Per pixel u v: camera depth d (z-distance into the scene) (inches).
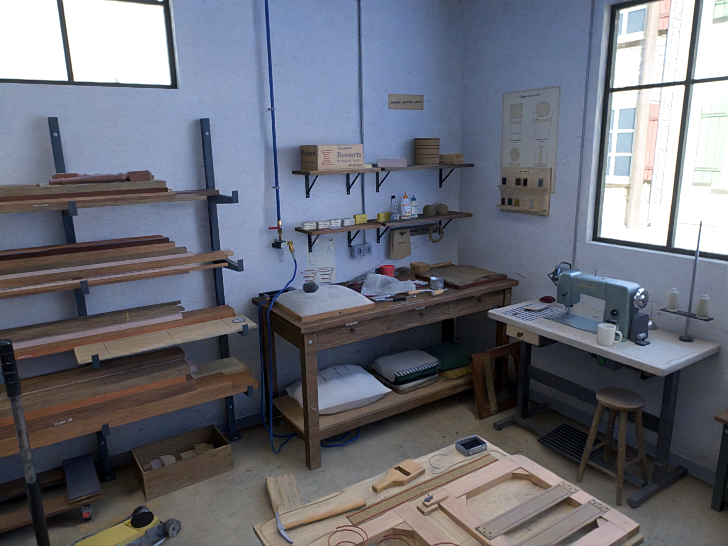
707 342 102.91
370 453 121.60
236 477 113.83
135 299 114.31
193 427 126.99
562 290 116.14
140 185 95.59
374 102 136.83
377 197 142.86
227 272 124.25
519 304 129.85
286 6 119.88
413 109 143.70
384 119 139.41
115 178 94.22
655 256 111.26
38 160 100.14
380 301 121.61
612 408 101.03
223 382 111.93
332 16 126.24
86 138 103.69
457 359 142.28
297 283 134.74
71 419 96.59
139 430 120.14
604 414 127.19
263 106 121.39
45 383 100.34
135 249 104.73
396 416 137.96
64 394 95.98
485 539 59.03
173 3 107.43
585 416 131.39
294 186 129.26
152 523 95.44
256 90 119.83
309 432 113.22
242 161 121.18
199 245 119.52
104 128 105.03
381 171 141.98
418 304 121.34
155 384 103.97
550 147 128.99
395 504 66.82
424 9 139.63
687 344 102.13
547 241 133.85
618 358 98.41
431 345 163.93
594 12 114.74
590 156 120.47
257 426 134.56
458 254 162.40
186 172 115.02
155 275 99.26
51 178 101.82
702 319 99.93
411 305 120.27
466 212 156.81
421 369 134.59
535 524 62.86
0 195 84.78
